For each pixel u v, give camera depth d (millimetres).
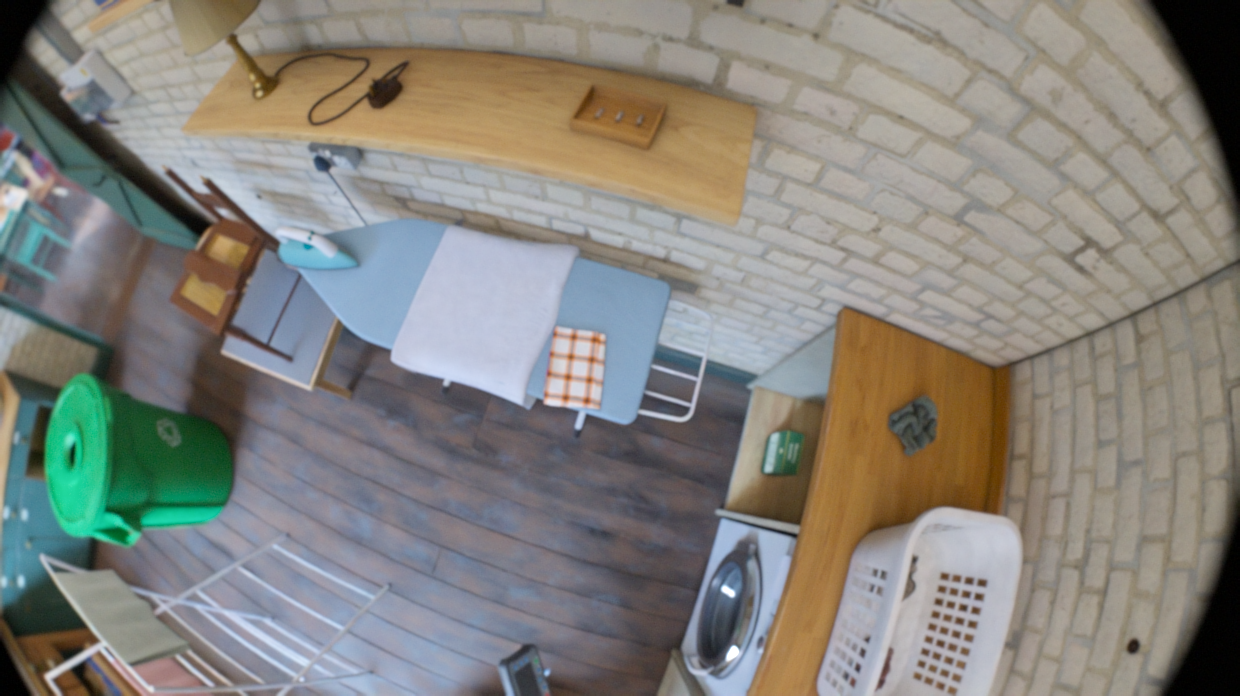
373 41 646
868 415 988
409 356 1050
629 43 566
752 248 995
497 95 604
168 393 1879
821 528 915
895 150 571
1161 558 323
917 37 380
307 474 1796
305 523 1732
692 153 573
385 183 1179
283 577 1651
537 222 1180
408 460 1831
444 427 1874
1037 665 525
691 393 1928
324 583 1658
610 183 559
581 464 1841
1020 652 593
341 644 1580
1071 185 423
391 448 1843
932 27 356
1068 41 246
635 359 1053
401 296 1093
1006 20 285
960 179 556
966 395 1003
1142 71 191
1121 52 198
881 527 911
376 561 1702
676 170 564
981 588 695
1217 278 277
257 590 1621
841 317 1067
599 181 561
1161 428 411
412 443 1852
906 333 1050
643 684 1577
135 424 1182
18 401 983
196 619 1534
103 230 2244
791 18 441
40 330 1289
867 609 728
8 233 1509
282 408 1879
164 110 923
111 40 554
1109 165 341
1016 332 837
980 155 492
